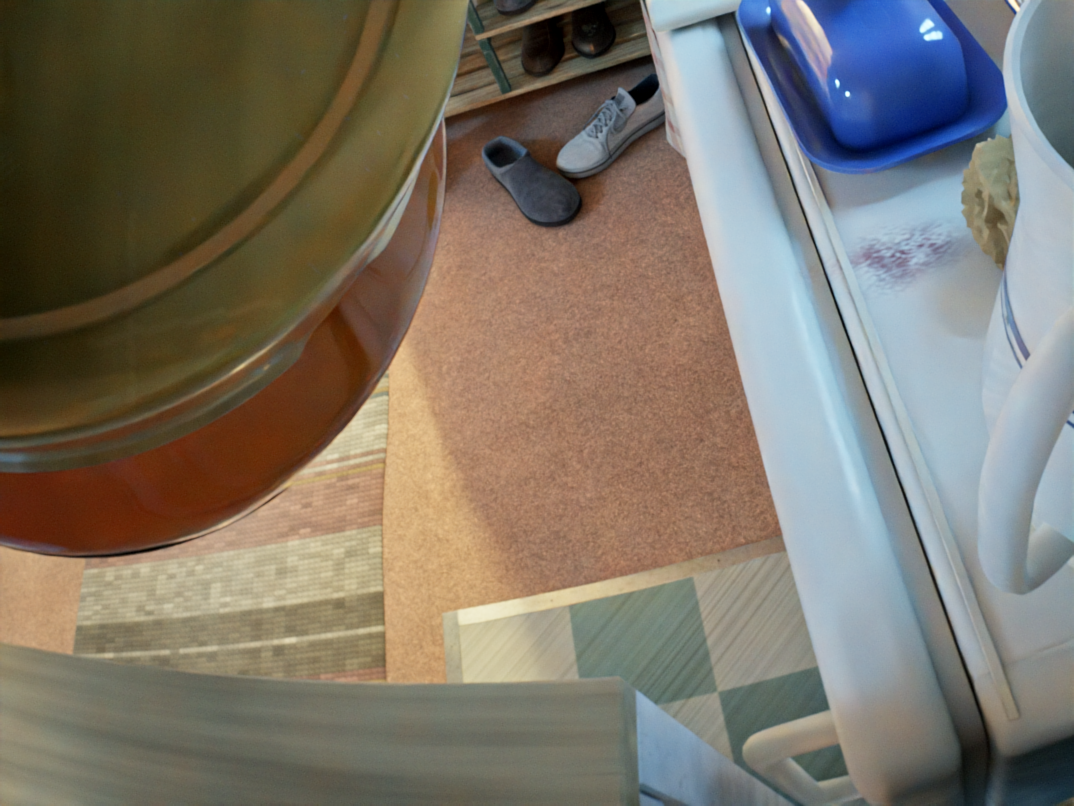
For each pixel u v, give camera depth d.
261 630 1.196
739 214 0.466
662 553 1.223
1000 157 0.400
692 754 0.307
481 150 1.935
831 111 0.464
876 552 0.328
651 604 1.166
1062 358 0.182
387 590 1.235
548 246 1.698
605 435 1.384
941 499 0.335
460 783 0.237
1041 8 0.226
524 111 2.000
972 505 0.330
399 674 1.131
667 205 1.716
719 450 1.331
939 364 0.379
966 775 0.317
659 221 1.691
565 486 1.329
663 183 1.759
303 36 0.053
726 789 0.338
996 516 0.198
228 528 1.343
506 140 1.862
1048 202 0.195
